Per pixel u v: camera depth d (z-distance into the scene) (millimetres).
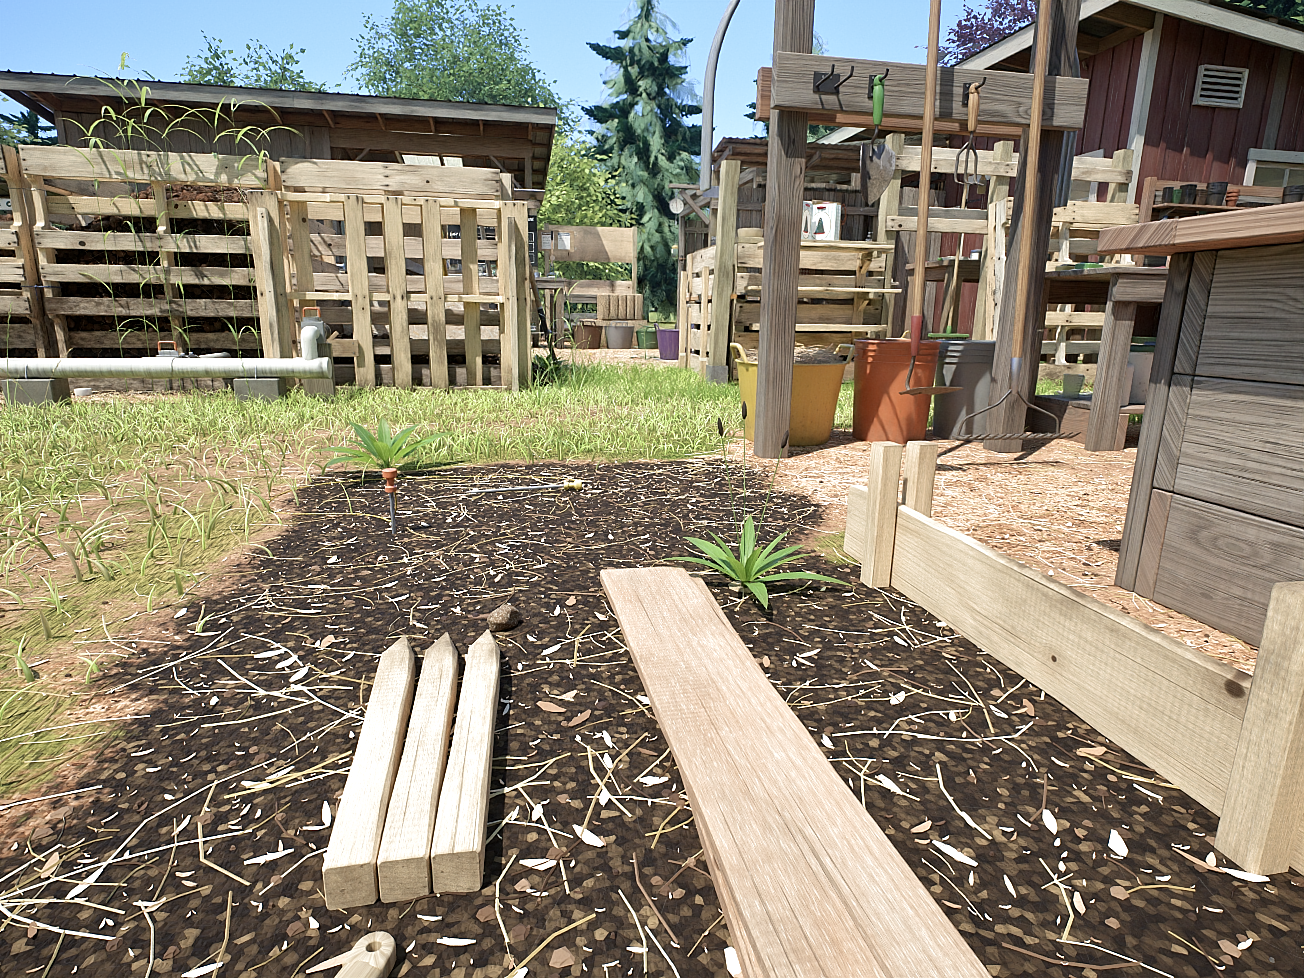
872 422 2638
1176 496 1137
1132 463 2324
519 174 12448
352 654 960
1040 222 2313
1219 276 1057
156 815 651
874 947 484
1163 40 6411
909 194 9287
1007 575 948
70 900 556
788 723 749
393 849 565
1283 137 6841
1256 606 1019
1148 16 6355
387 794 635
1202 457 1092
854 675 925
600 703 848
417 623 1059
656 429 2827
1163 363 1151
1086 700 824
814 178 11409
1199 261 1086
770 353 2241
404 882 560
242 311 3945
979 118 2158
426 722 740
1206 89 6596
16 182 3670
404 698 789
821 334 4715
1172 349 1134
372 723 737
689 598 1074
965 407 2672
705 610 1032
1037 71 2062
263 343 3747
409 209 3987
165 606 1106
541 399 3774
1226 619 1063
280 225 3649
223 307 3923
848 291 4503
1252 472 1019
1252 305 1012
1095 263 2647
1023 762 748
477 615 1089
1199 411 1094
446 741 740
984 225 4981
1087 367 4943
